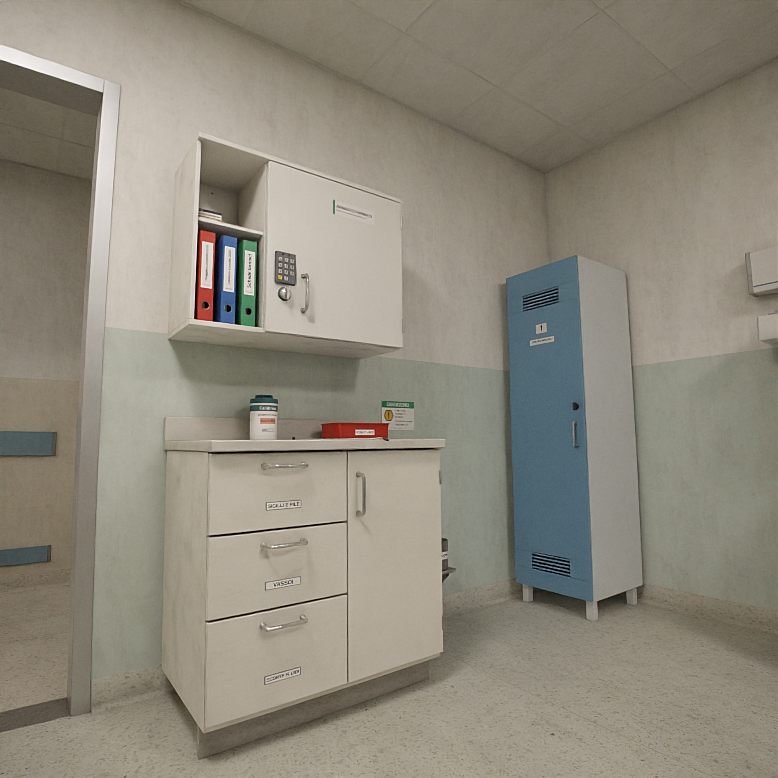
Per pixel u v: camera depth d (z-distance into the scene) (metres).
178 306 1.799
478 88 2.602
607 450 2.639
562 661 2.028
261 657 1.456
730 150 2.517
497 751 1.435
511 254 3.164
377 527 1.732
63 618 2.553
